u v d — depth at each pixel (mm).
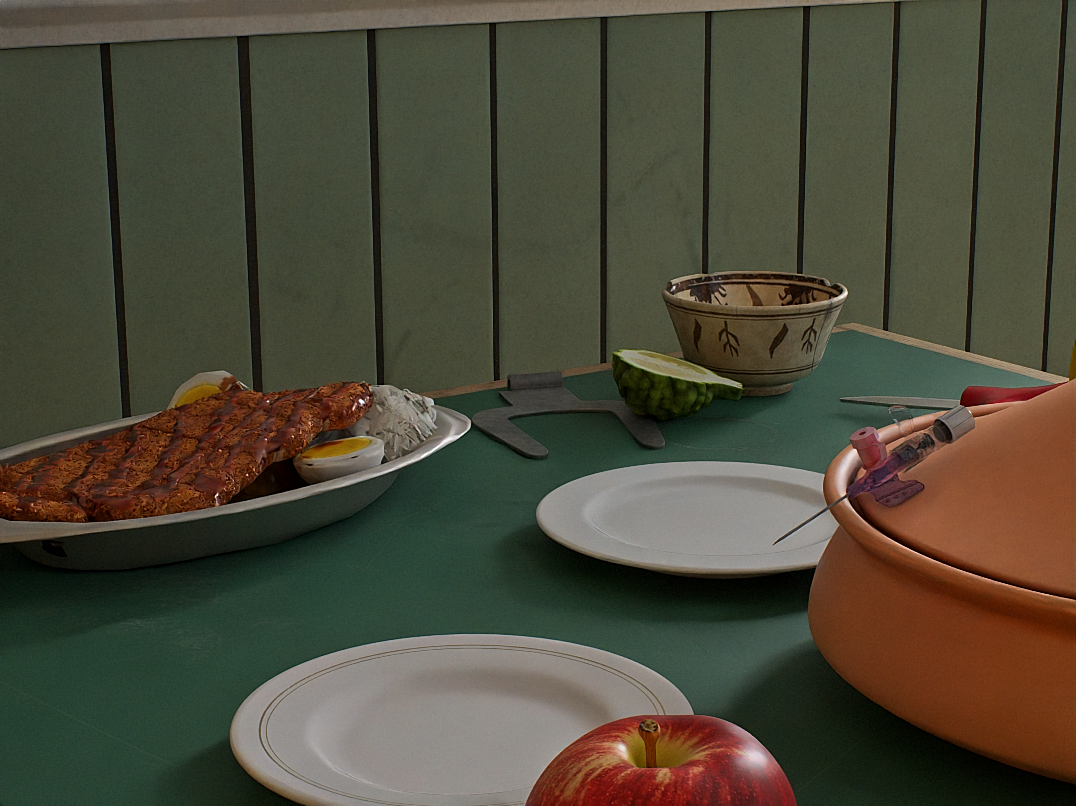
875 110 1684
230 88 1365
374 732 715
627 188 1561
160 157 1348
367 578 895
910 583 695
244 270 1399
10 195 1296
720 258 1625
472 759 693
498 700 742
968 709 664
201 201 1371
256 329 1414
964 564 677
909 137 1710
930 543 694
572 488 970
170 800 682
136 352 1367
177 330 1380
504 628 835
